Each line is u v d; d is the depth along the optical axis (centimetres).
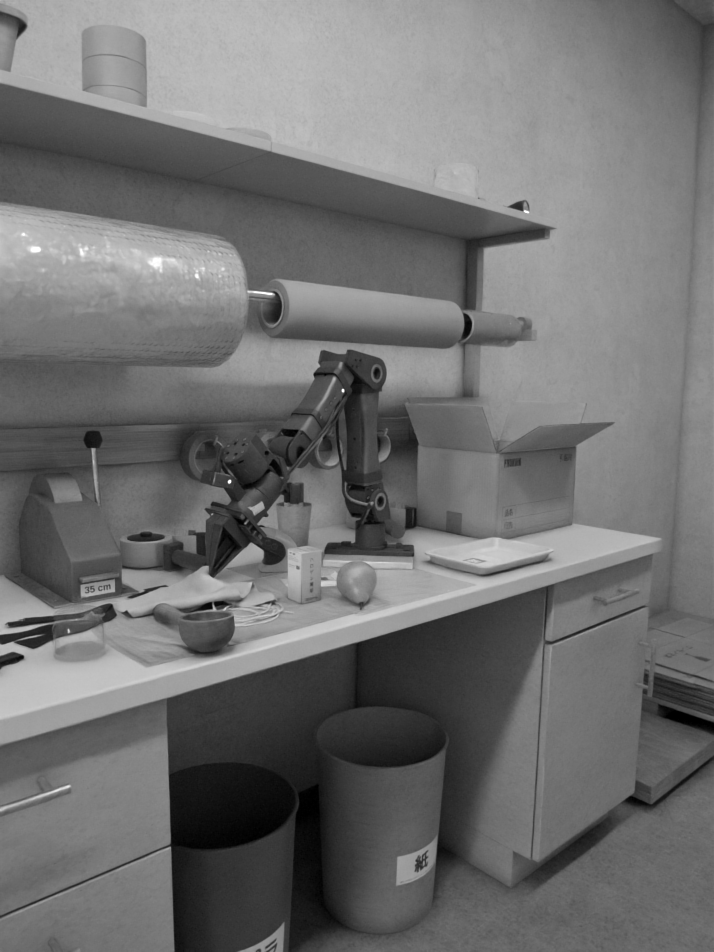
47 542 129.1
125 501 157.4
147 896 98.7
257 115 168.7
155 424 157.5
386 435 197.2
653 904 167.4
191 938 125.9
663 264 304.2
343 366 143.4
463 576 146.0
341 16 181.4
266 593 126.1
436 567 152.9
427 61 202.6
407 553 155.6
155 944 100.3
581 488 279.0
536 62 234.7
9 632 109.0
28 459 140.4
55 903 90.0
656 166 292.5
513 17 225.0
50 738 87.5
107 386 152.1
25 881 87.1
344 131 186.0
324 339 160.6
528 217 192.1
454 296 220.1
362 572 125.1
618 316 284.2
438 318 177.7
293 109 175.1
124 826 95.4
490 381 235.6
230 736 182.3
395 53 194.5
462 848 183.5
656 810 205.8
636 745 193.6
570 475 198.7
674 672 260.1
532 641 163.1
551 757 165.0
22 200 137.0
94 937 94.0
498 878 175.5
